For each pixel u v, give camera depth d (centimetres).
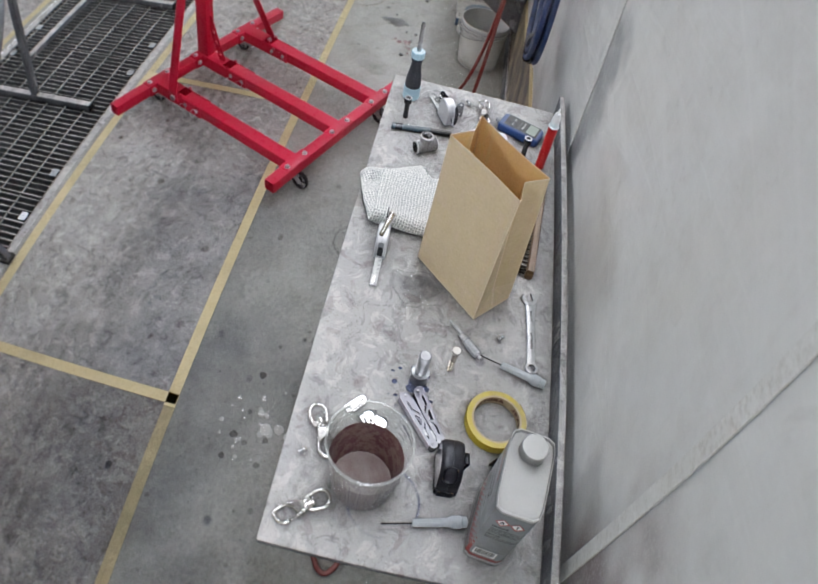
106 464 179.1
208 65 285.6
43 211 233.5
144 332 208.1
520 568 88.7
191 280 223.5
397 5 360.2
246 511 177.5
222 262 230.2
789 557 40.6
